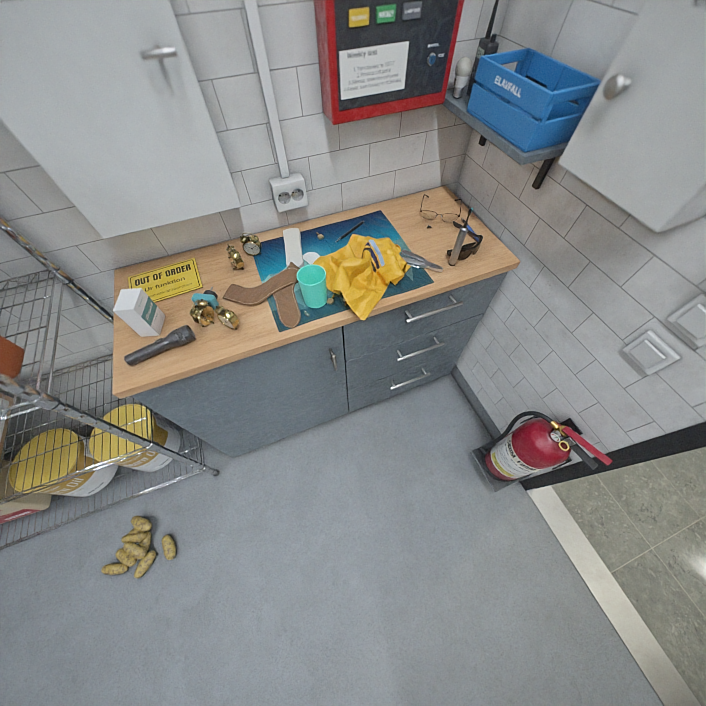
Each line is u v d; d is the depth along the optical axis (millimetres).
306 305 854
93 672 1120
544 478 1262
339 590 1238
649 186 536
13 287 850
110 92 544
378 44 674
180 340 761
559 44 699
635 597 1218
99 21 479
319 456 1513
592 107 577
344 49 658
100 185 647
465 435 1561
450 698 1077
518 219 963
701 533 1330
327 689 1092
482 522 1359
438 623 1182
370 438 1557
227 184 740
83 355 1157
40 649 1153
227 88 702
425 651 1141
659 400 750
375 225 1034
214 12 604
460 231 830
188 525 1362
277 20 646
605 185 599
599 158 593
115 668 1125
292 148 855
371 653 1140
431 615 1195
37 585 1255
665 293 666
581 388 951
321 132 851
